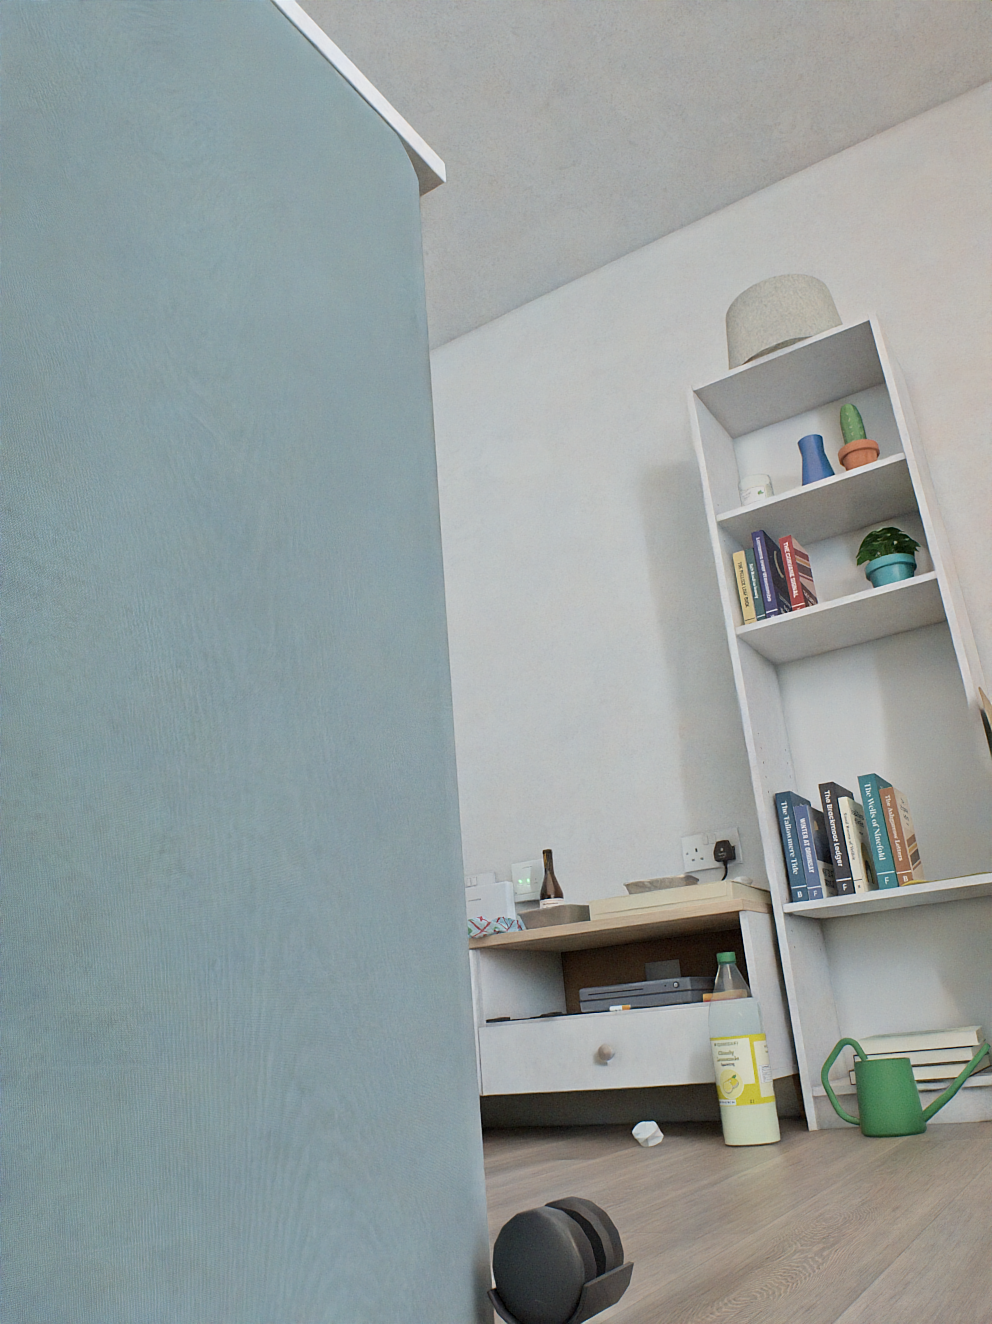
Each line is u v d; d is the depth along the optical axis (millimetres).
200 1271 354
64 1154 324
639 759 2595
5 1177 305
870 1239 936
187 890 395
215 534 460
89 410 414
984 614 2221
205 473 464
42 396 395
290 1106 410
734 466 2600
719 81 2490
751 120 2609
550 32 2332
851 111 2600
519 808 2754
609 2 2271
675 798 2514
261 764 447
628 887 2227
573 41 2359
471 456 3181
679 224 2943
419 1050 488
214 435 476
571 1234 446
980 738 1886
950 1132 1640
